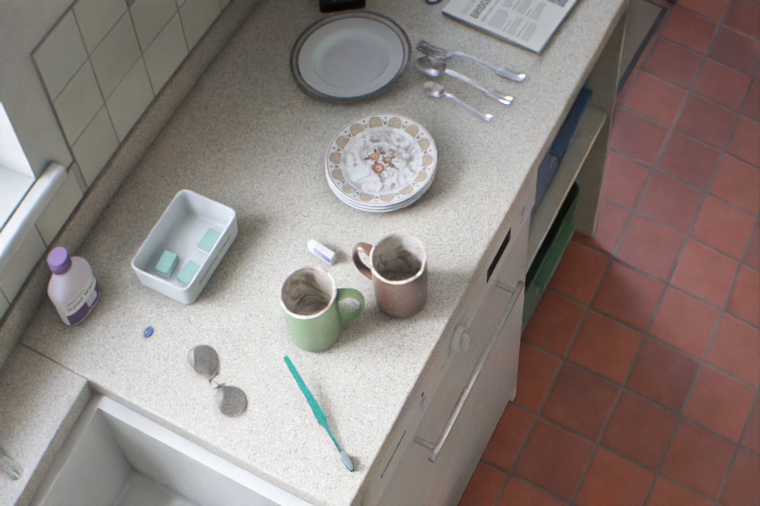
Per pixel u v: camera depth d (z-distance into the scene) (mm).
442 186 1708
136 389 1596
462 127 1749
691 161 2818
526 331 2642
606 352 2620
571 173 2259
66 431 1603
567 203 2565
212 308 1640
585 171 2527
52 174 1522
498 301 1954
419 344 1610
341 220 1689
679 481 2503
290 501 1572
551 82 1782
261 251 1673
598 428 2552
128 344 1622
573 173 2259
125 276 1665
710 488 2496
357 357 1604
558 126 1776
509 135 1742
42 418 1583
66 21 1401
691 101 2893
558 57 1803
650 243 2726
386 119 1720
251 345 1616
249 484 1582
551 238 2701
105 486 1750
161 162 1742
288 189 1713
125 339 1626
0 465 1354
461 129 1748
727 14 3019
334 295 1530
